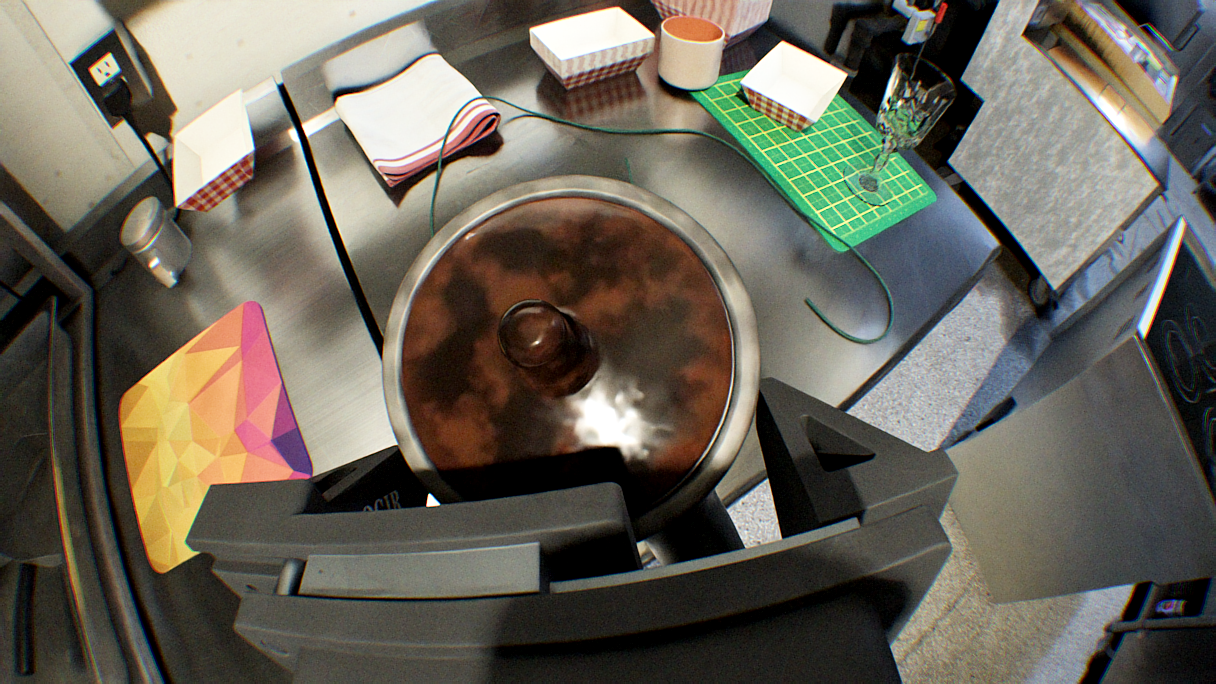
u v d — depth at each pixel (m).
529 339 0.083
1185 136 2.540
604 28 0.636
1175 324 0.620
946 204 0.576
